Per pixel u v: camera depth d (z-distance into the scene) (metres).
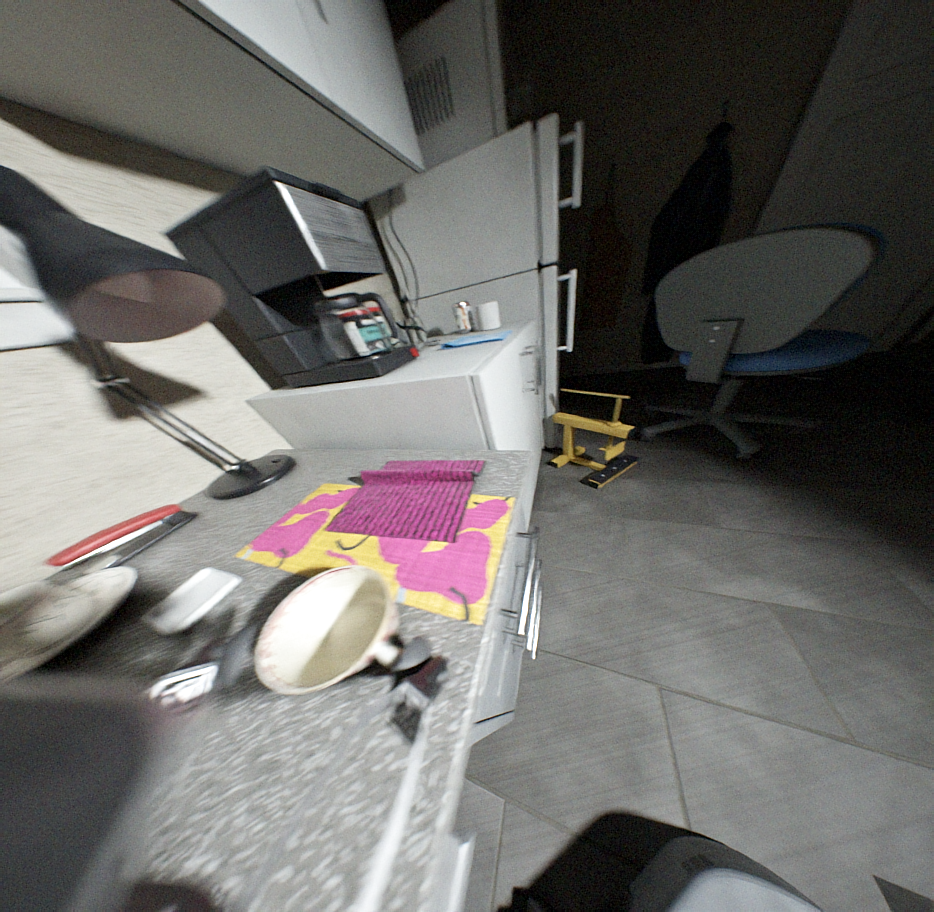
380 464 0.477
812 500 0.924
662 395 1.886
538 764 0.532
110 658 0.244
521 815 0.484
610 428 1.065
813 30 1.154
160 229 0.468
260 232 0.353
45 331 0.362
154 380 0.469
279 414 0.603
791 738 0.498
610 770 0.508
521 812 0.487
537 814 0.482
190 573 0.324
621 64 1.333
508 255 0.873
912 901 0.361
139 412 0.454
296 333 0.507
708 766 0.490
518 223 0.806
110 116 0.386
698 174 1.463
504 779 0.524
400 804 0.081
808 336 1.014
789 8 1.134
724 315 0.873
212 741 0.175
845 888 0.377
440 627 0.210
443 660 0.159
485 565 0.249
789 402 1.487
